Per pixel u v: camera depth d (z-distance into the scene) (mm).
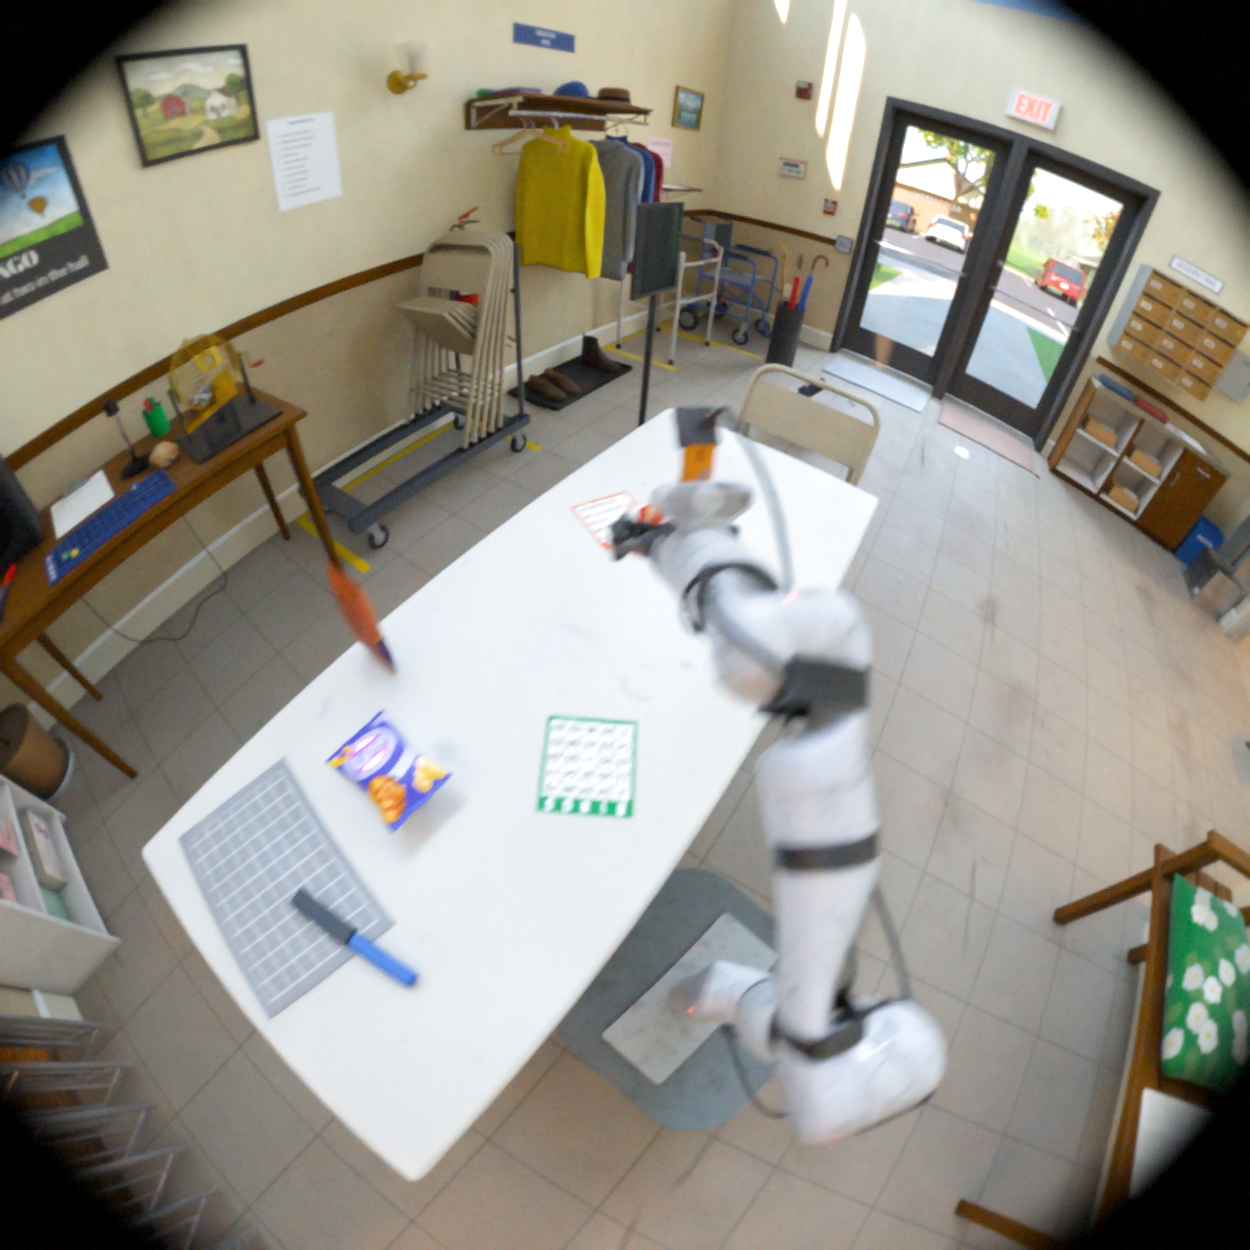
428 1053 456
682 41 2083
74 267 834
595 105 1830
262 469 1762
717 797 692
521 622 860
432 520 2141
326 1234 612
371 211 1597
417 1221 675
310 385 1869
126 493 1066
